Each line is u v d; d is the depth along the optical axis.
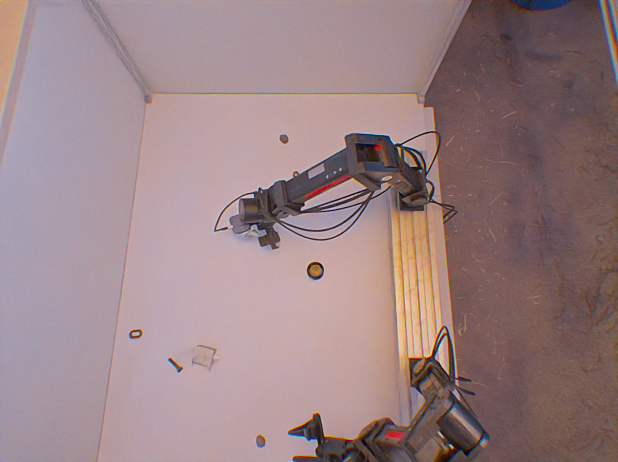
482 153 2.016
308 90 1.307
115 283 1.123
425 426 0.655
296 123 1.295
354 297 1.139
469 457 0.640
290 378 1.083
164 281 1.162
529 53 2.174
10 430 0.736
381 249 1.176
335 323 1.120
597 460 1.642
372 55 1.143
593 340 1.766
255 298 1.144
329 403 1.065
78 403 0.950
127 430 1.057
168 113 1.313
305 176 0.876
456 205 1.948
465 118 2.076
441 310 1.128
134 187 1.240
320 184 0.847
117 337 1.122
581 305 1.809
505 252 1.881
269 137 1.283
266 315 1.130
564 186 1.964
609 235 1.892
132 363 1.102
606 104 2.080
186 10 0.997
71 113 0.910
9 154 0.724
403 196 1.037
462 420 0.652
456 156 2.019
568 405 1.698
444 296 1.138
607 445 1.656
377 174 0.800
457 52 2.186
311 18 1.015
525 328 1.786
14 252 0.738
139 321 1.133
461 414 0.656
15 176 0.739
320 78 1.246
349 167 0.785
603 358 1.746
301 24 1.034
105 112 1.061
